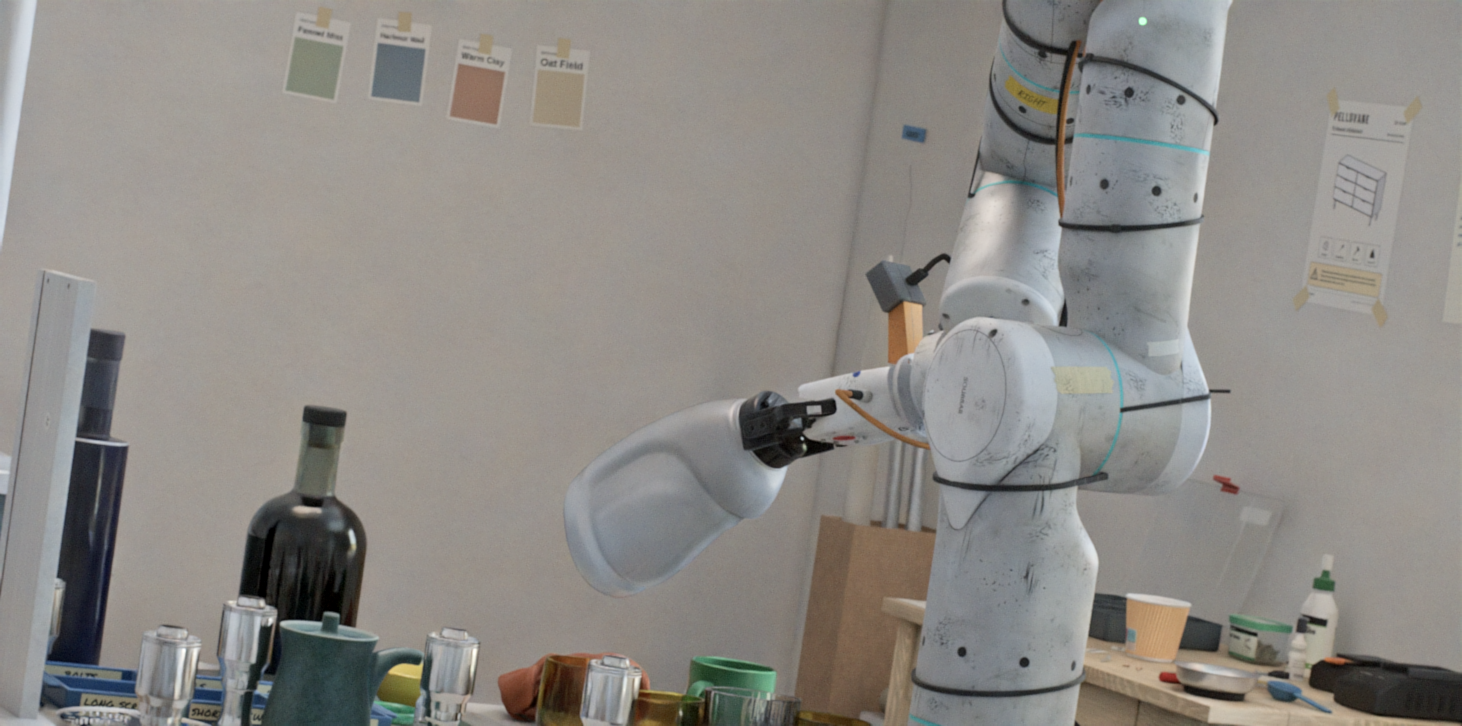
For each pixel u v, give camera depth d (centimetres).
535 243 640.5
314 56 620.7
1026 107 295.8
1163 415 273.8
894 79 658.2
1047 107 294.7
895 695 531.0
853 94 663.5
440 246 633.3
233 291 618.5
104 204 607.9
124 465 330.0
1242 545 538.2
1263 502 529.7
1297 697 466.2
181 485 617.7
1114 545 570.8
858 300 660.6
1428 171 507.1
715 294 655.6
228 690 314.1
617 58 643.8
